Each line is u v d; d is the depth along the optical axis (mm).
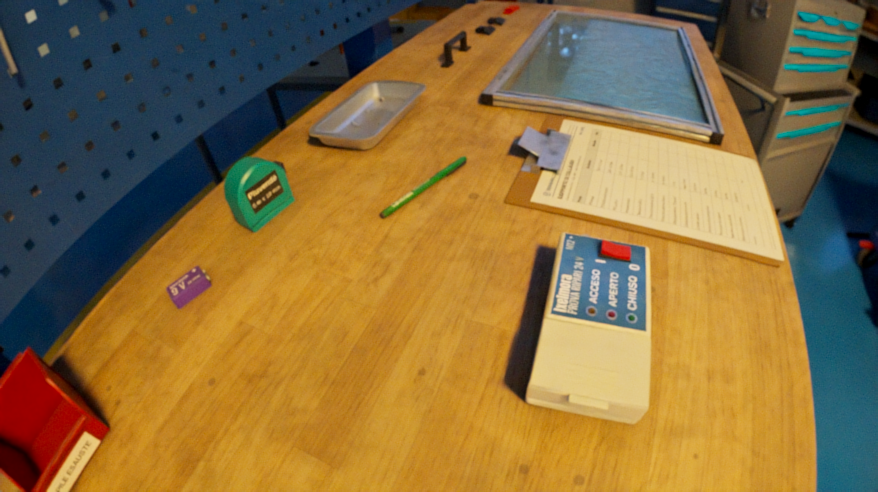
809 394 253
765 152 1129
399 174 519
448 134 583
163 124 401
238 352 340
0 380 227
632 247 346
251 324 362
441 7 3598
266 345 344
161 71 378
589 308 302
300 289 390
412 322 353
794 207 1487
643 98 610
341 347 339
